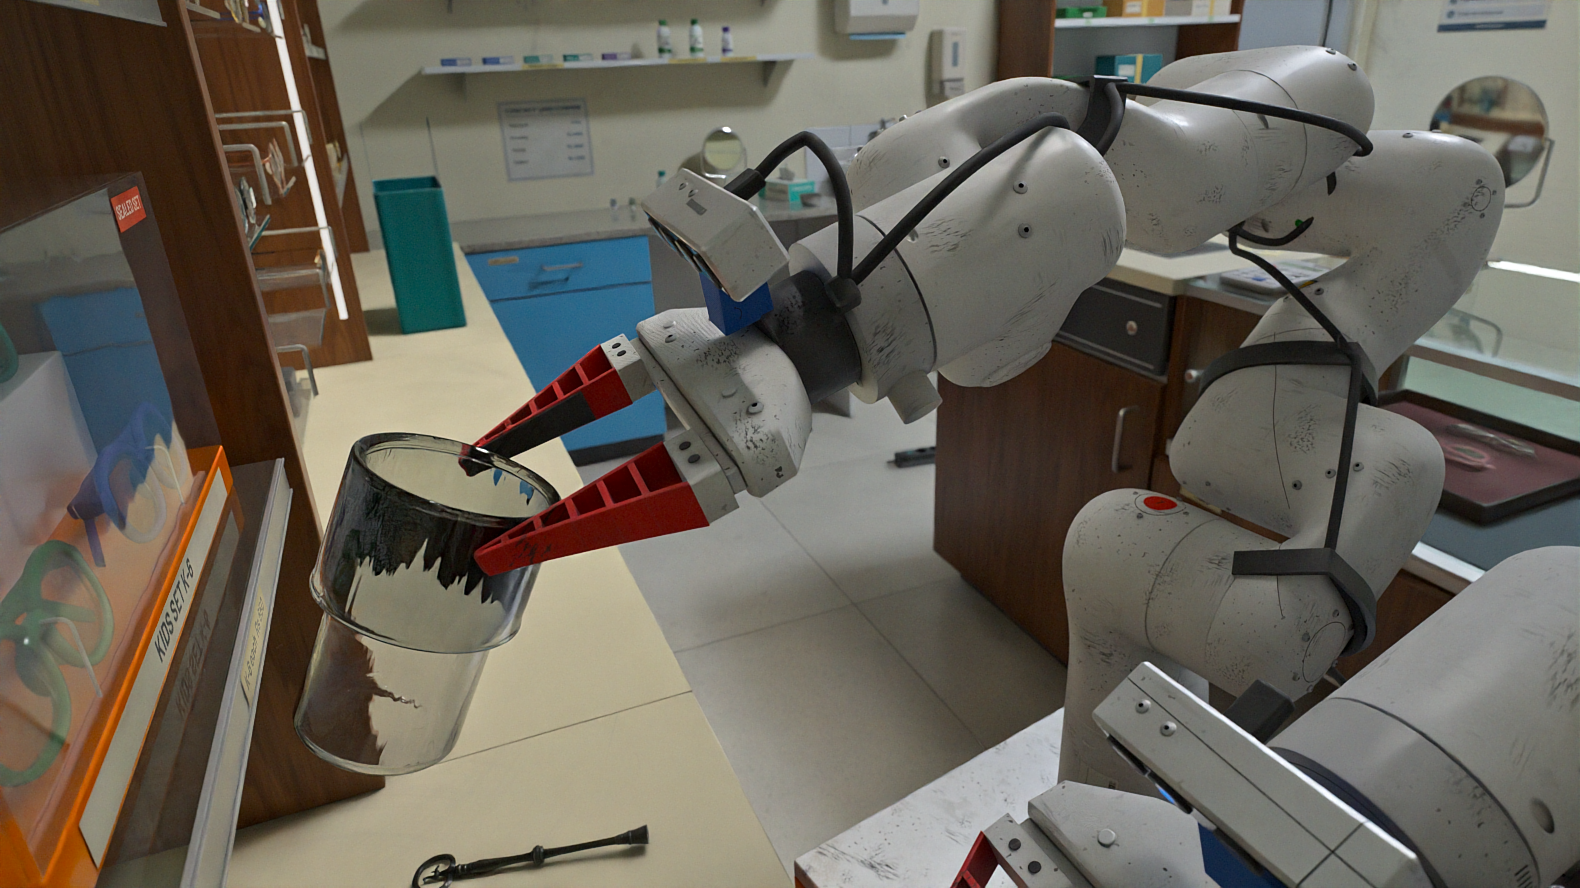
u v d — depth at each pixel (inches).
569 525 12.74
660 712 28.41
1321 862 8.94
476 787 25.73
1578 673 10.99
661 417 124.23
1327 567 20.00
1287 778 9.63
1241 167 19.94
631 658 31.01
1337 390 23.95
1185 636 21.89
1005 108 18.79
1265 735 10.56
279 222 58.36
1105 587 23.66
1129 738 10.93
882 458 123.31
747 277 12.81
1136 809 12.54
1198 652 21.70
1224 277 55.77
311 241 59.42
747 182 14.41
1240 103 18.91
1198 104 20.19
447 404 54.76
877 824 30.53
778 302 14.68
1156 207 20.55
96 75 18.07
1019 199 14.74
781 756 71.80
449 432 50.59
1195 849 11.77
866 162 18.32
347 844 24.00
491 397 55.64
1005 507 79.81
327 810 25.12
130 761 11.66
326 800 25.25
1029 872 12.63
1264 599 20.60
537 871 23.00
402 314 68.48
